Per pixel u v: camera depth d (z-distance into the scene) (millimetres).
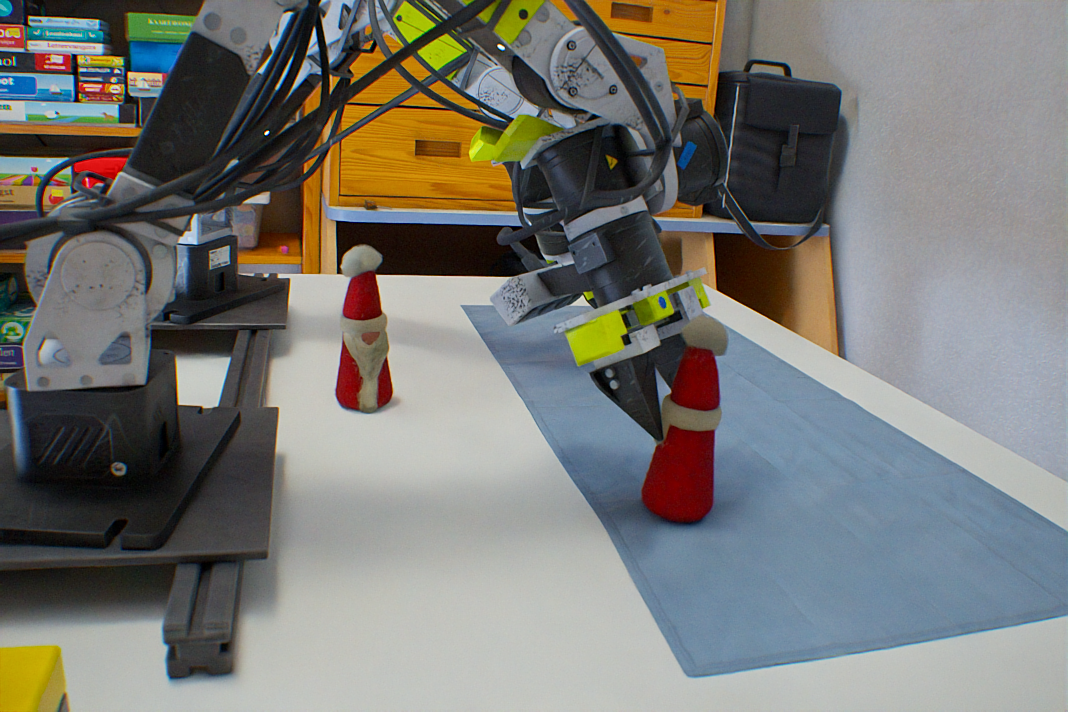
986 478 673
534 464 641
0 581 432
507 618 448
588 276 557
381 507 556
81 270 421
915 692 407
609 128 549
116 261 427
